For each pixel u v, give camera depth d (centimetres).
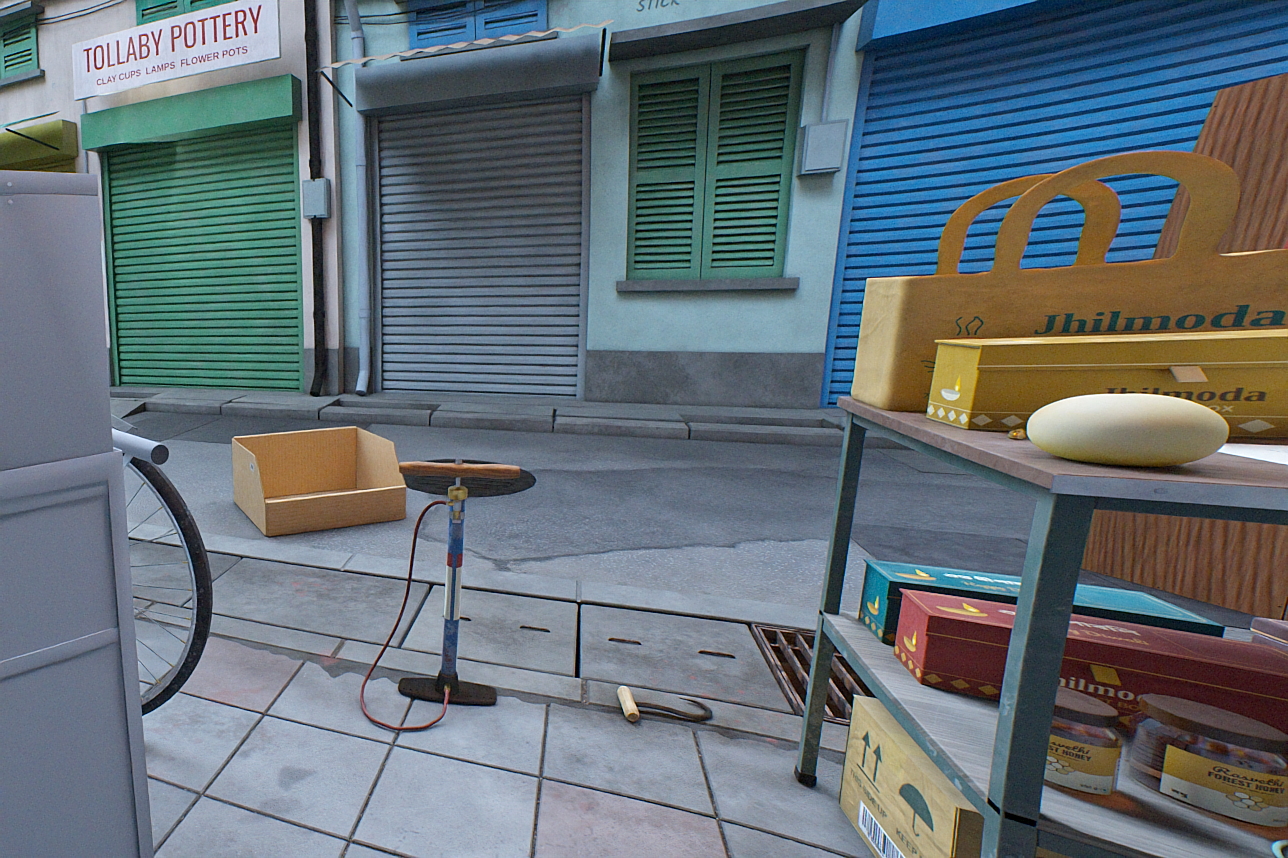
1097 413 66.3
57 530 84.9
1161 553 191.0
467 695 155.0
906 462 320.8
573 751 133.6
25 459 81.6
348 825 118.8
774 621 177.3
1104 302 86.9
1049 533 67.1
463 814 119.2
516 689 157.7
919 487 283.7
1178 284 84.7
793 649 170.7
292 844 115.0
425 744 140.4
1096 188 94.2
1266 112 177.7
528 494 307.3
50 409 82.7
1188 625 90.6
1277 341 73.9
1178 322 85.2
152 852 99.1
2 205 76.3
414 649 180.8
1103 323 87.2
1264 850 71.0
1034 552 68.5
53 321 81.6
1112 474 64.2
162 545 267.5
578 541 247.2
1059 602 67.7
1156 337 78.7
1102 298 86.9
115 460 88.0
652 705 143.7
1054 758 75.2
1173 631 87.9
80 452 85.6
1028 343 79.8
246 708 158.0
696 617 184.6
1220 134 182.6
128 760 95.0
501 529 265.3
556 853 108.4
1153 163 84.0
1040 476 66.4
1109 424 65.6
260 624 199.5
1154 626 91.7
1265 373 74.8
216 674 173.4
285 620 201.3
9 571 81.9
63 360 82.9
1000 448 74.3
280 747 142.7
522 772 129.2
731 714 140.7
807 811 113.9
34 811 87.3
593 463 352.8
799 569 209.3
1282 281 82.4
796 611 181.9
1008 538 226.8
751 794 118.1
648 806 116.9
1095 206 94.5
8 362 79.0
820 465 324.1
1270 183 176.5
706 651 165.1
